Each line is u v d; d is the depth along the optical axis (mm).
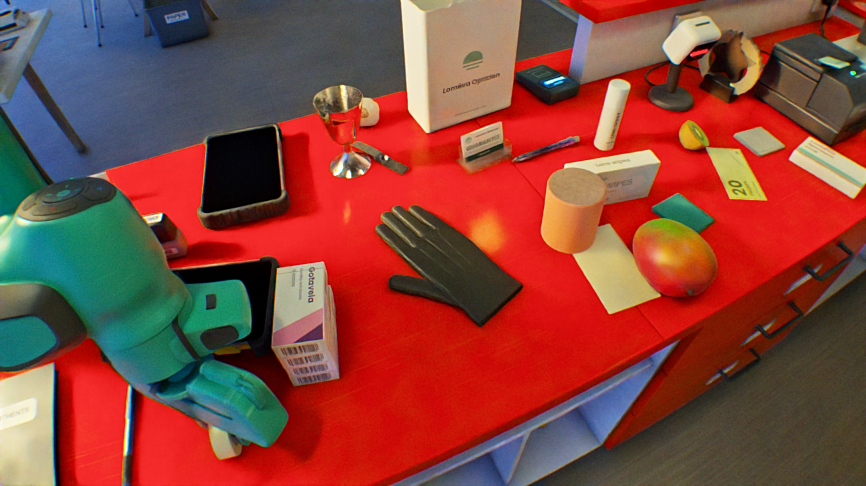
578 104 982
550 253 697
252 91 2738
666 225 627
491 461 1044
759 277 647
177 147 2366
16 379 534
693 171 819
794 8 1202
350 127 768
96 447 496
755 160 835
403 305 639
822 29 1226
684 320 605
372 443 508
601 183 658
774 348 1459
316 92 2707
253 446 505
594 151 868
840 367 1381
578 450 1051
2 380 532
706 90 1001
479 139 835
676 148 867
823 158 801
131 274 349
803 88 873
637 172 730
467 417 527
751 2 1107
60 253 316
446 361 578
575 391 559
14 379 534
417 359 581
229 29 3390
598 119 941
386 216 745
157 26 3113
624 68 1063
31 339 318
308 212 774
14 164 378
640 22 993
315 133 934
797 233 703
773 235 703
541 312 625
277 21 3455
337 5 3634
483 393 547
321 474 483
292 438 512
